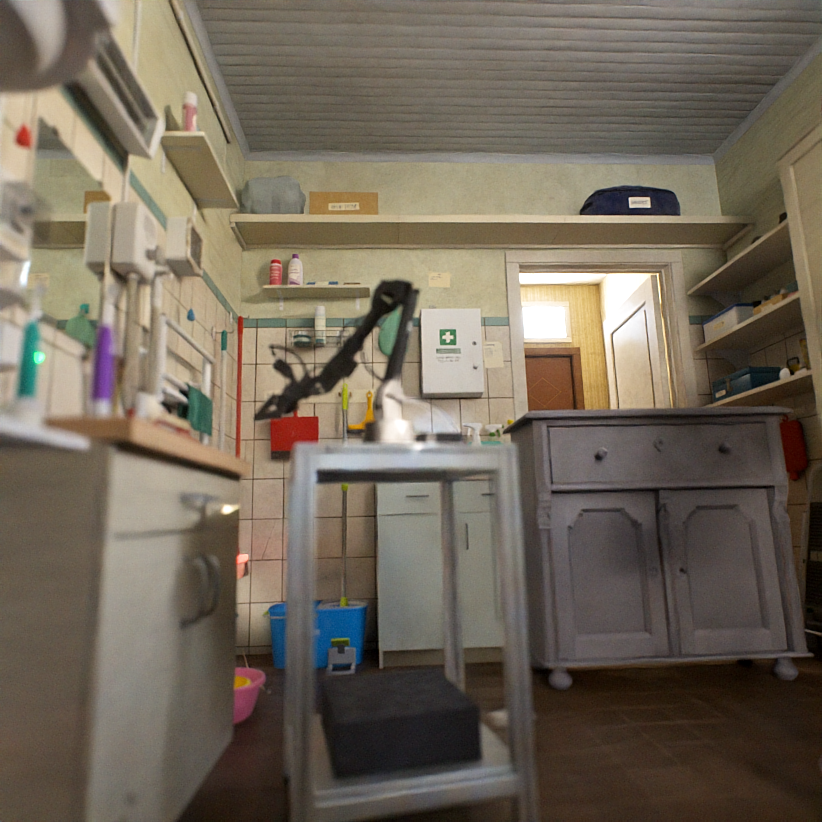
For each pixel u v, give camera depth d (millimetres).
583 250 3313
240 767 1543
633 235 3210
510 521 1239
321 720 1419
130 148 1675
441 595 2558
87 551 851
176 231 2064
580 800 1317
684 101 2971
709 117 3095
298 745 1053
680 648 2154
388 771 1149
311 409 3057
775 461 2267
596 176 3405
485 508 2639
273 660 2574
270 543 2920
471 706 1219
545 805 1299
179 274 2177
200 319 2438
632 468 2242
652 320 3439
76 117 1461
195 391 2038
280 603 2792
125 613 914
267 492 2966
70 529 855
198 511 1282
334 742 1139
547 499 2211
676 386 3249
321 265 3208
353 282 3201
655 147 3339
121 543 904
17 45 682
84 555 850
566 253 3287
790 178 2201
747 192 3160
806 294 2128
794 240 2185
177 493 1153
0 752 796
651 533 2247
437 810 1290
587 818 1239
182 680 1164
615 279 4952
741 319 2859
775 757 1513
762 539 2264
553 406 5145
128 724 918
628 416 2264
